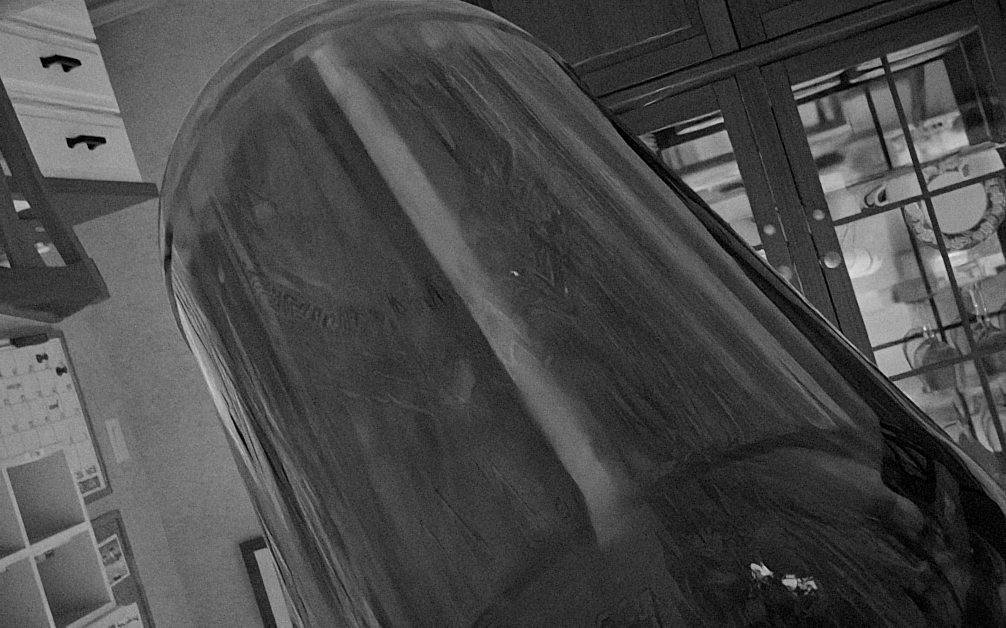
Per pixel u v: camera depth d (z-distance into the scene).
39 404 3.392
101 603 2.933
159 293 3.779
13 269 1.984
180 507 3.806
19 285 1.974
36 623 2.709
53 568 2.946
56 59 2.599
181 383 3.784
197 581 3.811
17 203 2.422
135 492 3.732
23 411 3.318
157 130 3.752
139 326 3.795
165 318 3.781
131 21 3.746
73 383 3.569
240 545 3.760
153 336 3.790
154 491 3.816
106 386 3.751
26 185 2.240
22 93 2.511
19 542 2.705
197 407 3.781
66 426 3.478
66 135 2.609
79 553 2.935
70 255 2.237
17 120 2.262
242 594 3.791
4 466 2.711
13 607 2.715
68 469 2.927
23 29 2.589
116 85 3.764
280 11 3.675
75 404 3.549
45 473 2.937
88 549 2.931
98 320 3.813
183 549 3.812
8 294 1.928
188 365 3.778
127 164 2.819
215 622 3.809
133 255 3.785
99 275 2.266
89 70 2.783
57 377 3.506
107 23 3.757
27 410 3.335
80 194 2.551
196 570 3.809
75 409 3.542
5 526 2.708
